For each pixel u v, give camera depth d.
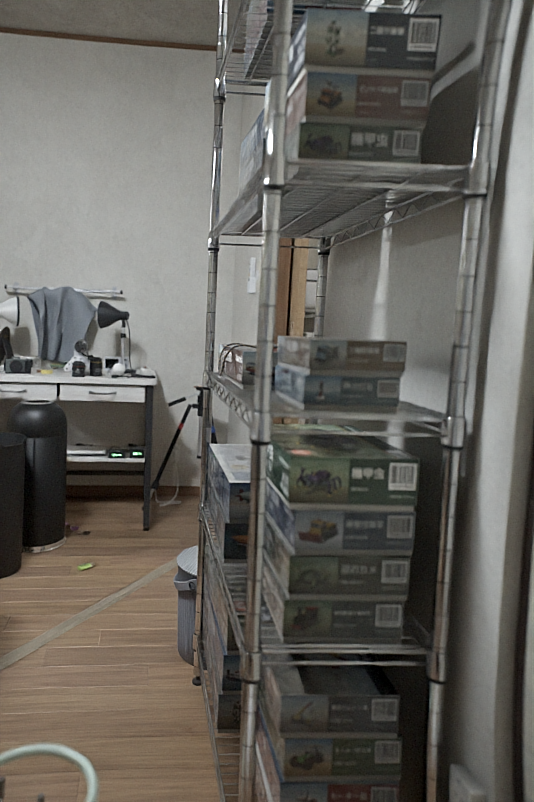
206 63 3.217
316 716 0.970
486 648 0.887
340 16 0.910
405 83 0.927
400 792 1.169
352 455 0.943
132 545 2.700
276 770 1.004
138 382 2.783
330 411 0.942
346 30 0.913
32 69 3.153
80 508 3.197
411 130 0.937
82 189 3.239
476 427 0.918
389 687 0.996
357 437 1.099
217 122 1.530
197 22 2.970
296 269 2.495
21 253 3.251
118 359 3.217
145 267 3.311
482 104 0.862
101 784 1.342
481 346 0.910
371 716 0.977
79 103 3.189
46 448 2.555
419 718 1.089
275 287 0.867
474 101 0.956
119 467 3.428
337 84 0.919
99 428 3.393
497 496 0.863
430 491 1.054
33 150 3.197
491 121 0.863
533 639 0.825
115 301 3.319
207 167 3.277
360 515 0.940
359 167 0.938
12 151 3.190
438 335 1.039
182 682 1.709
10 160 3.194
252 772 0.949
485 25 0.943
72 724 1.526
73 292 3.218
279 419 2.608
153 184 3.265
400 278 1.196
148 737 1.488
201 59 3.213
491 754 0.883
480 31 0.955
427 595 1.061
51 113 3.184
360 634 0.962
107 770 1.381
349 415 0.907
